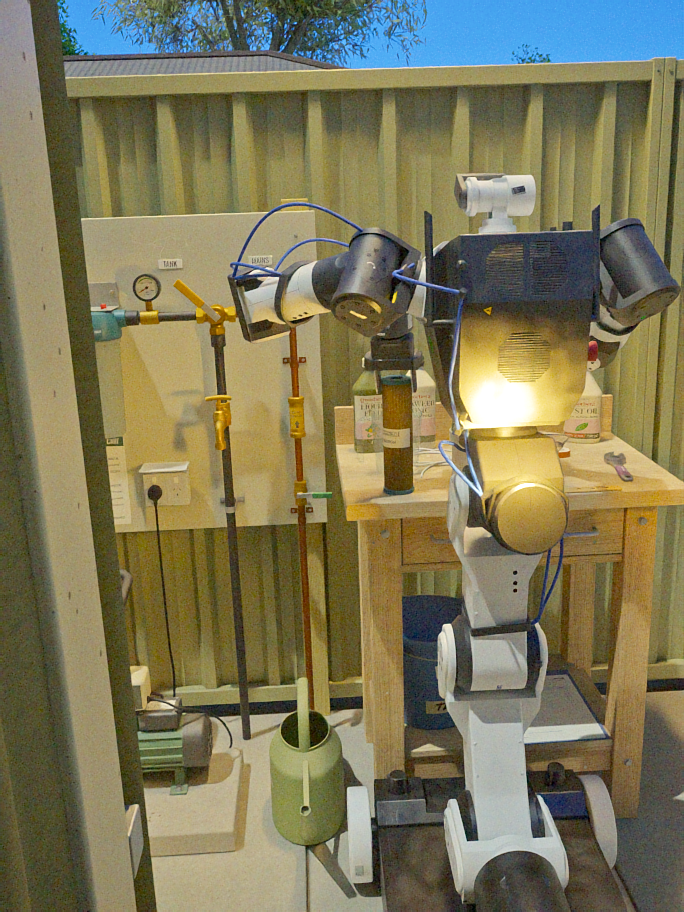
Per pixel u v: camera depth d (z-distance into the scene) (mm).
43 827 508
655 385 2440
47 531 486
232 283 1605
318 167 2254
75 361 609
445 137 2274
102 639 598
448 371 1422
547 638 2673
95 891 551
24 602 479
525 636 1619
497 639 1618
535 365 1425
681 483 1895
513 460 1388
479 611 1602
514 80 2214
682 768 2323
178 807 2145
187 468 2375
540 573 2614
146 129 2231
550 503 1322
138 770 705
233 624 2611
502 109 2261
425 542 1929
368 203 2307
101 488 639
